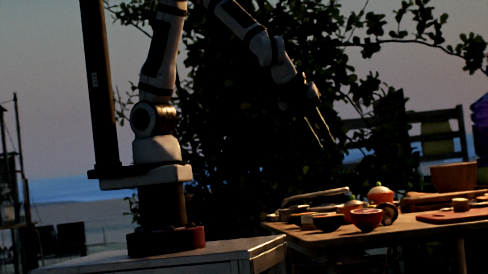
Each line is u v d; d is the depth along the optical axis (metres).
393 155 6.110
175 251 1.841
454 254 5.219
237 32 1.784
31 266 11.485
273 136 4.761
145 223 1.892
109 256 1.947
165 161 1.885
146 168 1.869
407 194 2.931
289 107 1.806
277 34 4.763
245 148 4.978
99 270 1.751
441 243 5.174
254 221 4.854
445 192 2.746
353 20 4.640
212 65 5.018
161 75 1.891
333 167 4.747
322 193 2.700
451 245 5.208
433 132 10.273
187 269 1.710
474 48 4.595
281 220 2.674
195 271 1.706
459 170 2.713
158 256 1.782
